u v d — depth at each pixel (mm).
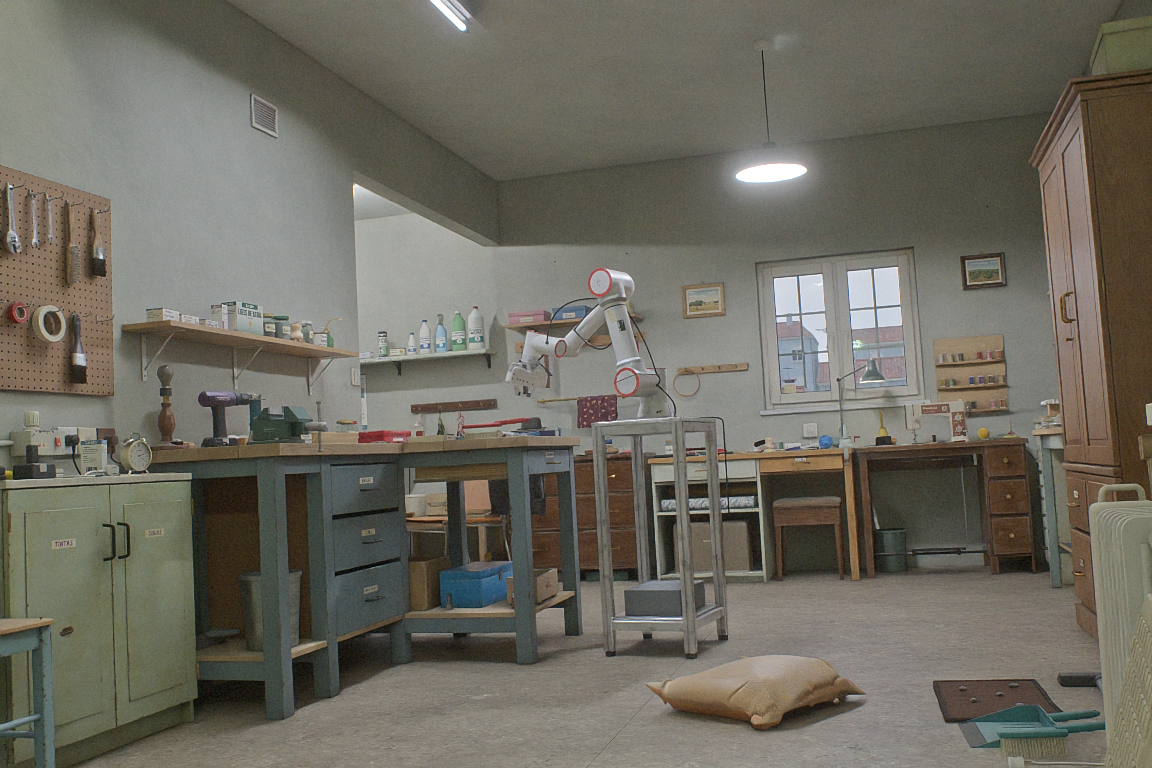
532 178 7497
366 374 7761
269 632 3446
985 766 2523
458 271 7610
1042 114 6602
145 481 3291
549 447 4571
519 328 7299
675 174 7219
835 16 4961
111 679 3080
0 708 2731
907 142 6816
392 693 3742
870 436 6778
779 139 6903
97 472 3281
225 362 4260
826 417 6859
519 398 7432
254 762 2918
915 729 2891
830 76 5770
